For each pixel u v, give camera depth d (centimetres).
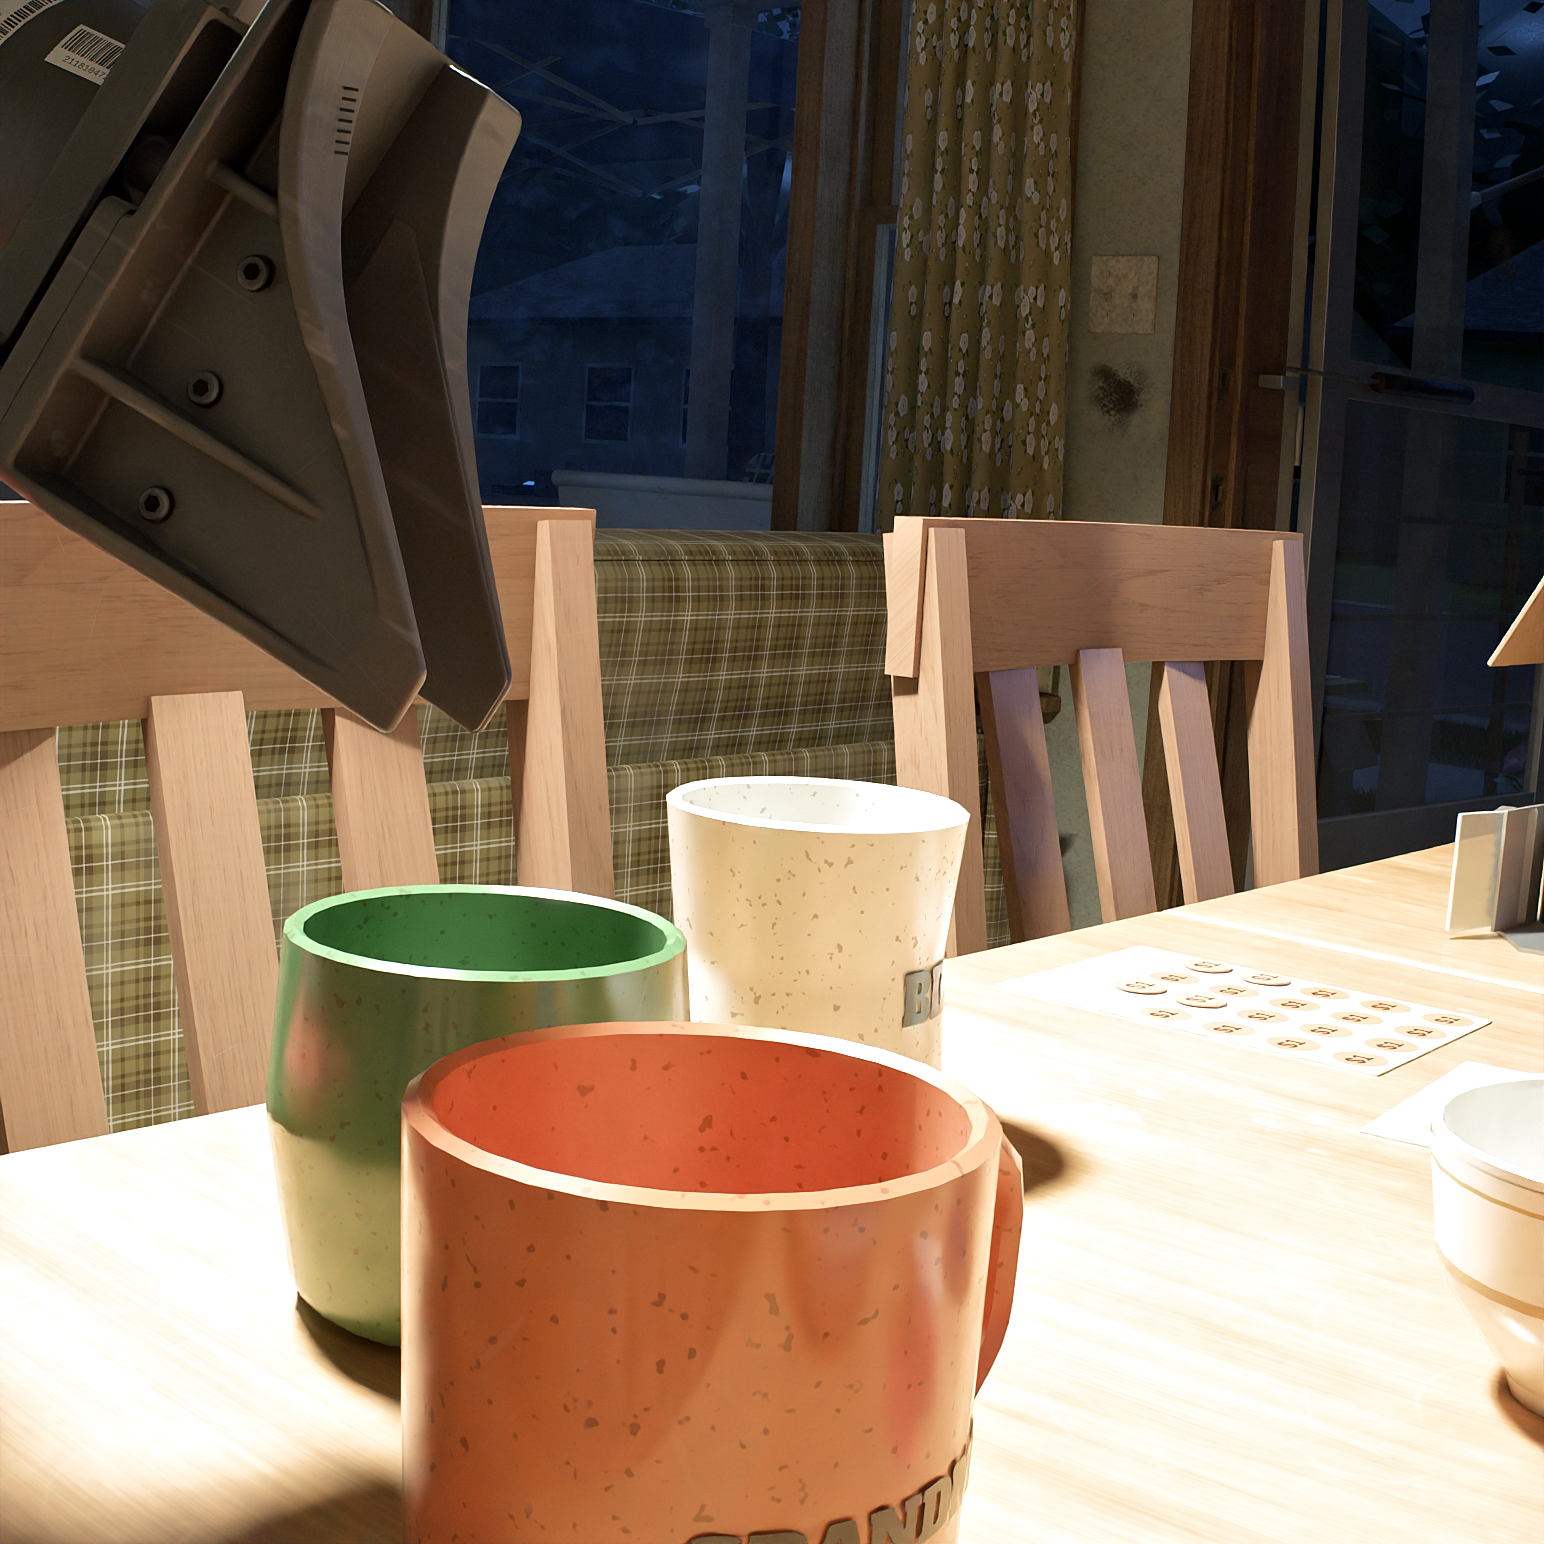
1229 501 306.0
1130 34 304.9
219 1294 44.9
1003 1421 41.3
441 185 39.4
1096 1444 40.4
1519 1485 38.8
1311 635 323.5
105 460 35.6
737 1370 25.7
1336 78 309.7
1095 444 315.3
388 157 39.7
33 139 35.7
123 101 34.3
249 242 34.9
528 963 48.8
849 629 259.5
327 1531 35.2
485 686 38.8
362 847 90.2
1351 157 314.1
